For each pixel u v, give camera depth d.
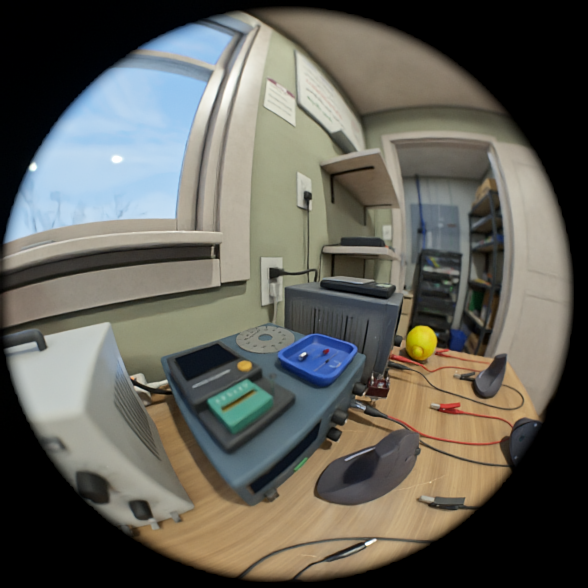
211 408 0.090
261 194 0.349
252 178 0.321
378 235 1.137
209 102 0.206
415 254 2.020
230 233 0.296
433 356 0.283
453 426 0.106
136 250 0.188
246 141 0.267
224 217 0.280
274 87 0.269
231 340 0.227
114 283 0.159
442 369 0.231
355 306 0.234
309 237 0.510
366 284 0.255
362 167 0.467
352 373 0.155
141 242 0.161
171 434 0.132
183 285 0.246
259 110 0.274
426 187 1.646
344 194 0.673
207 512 0.051
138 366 0.202
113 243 0.131
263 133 0.307
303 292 0.297
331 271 0.644
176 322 0.256
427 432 0.119
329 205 0.580
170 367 0.123
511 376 0.108
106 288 0.150
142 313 0.208
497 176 0.338
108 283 0.151
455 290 1.281
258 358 0.186
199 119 0.213
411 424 0.142
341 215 0.665
